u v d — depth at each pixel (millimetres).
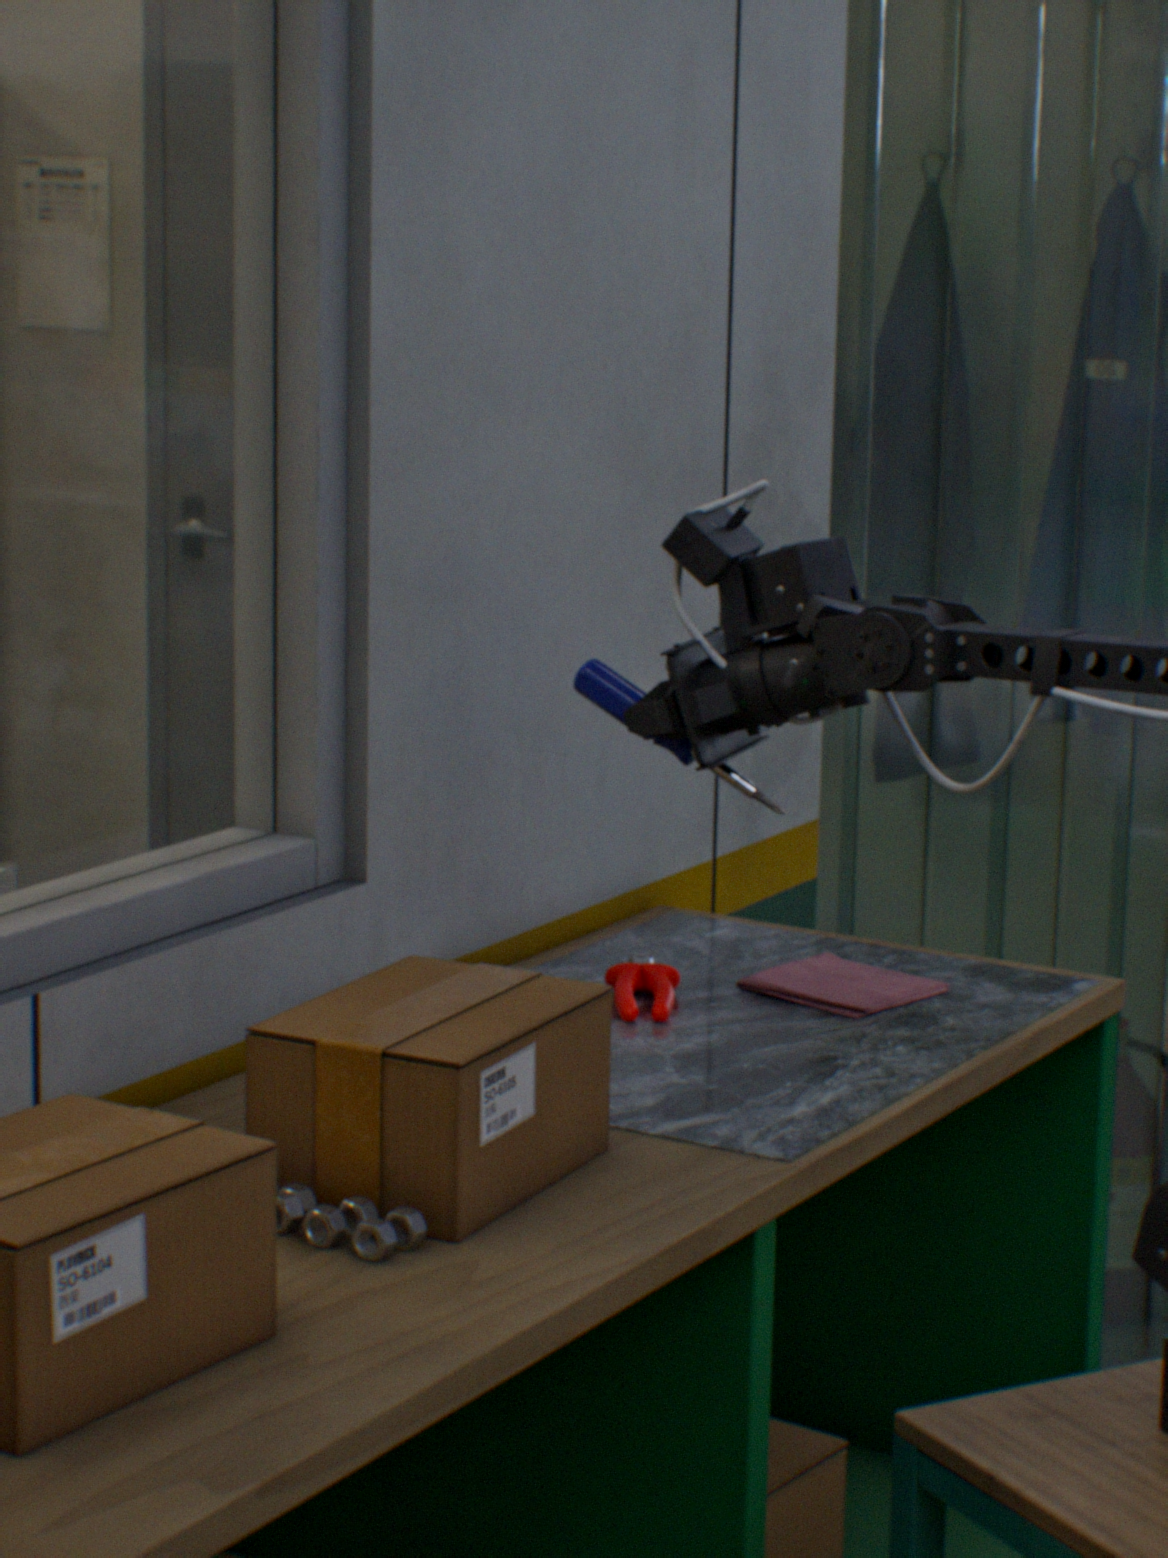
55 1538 1635
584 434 2768
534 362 2684
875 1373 2895
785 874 3205
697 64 2859
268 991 2463
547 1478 2317
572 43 2676
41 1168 1825
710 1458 2243
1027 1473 2127
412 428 2540
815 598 2272
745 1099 2383
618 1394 2273
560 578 2762
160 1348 1819
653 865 2967
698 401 2935
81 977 2268
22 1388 1726
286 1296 1973
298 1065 2101
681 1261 2096
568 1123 2198
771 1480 2503
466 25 2537
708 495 2973
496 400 2641
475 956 2717
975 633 2213
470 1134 2070
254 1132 2126
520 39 2607
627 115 2766
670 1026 2569
